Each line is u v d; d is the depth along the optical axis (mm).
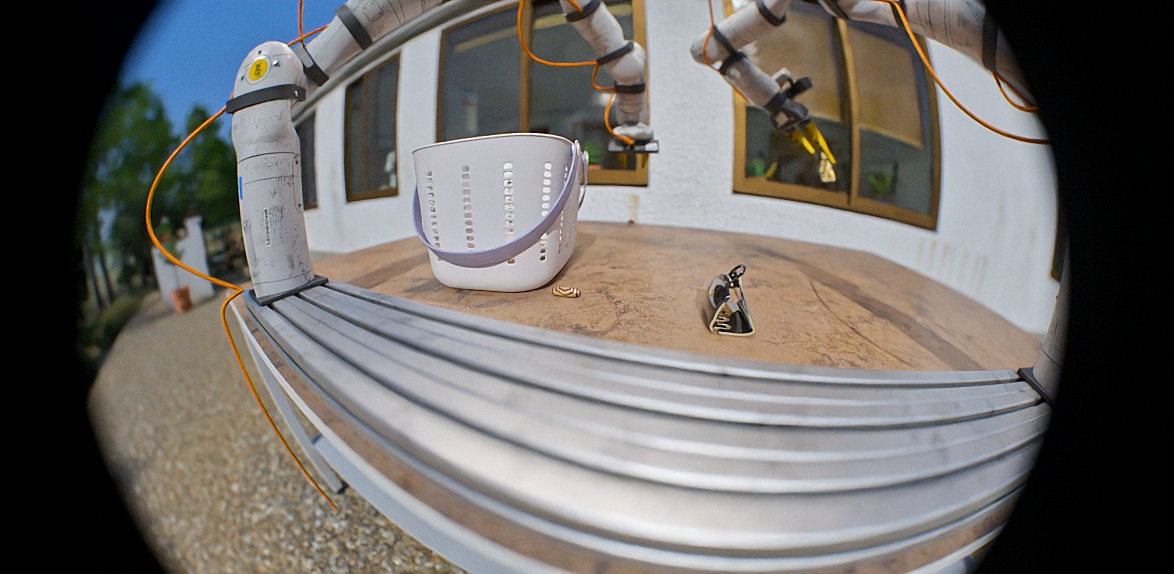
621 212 1557
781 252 708
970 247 667
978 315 202
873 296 351
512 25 1404
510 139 299
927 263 888
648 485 89
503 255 337
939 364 141
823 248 840
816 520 52
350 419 131
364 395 120
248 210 198
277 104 183
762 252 694
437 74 1680
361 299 264
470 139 303
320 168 2528
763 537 54
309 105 2359
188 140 110
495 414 119
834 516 50
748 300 356
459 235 349
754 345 242
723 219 1370
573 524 77
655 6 1098
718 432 103
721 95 1170
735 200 1317
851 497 58
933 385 88
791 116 428
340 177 2397
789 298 358
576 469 98
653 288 407
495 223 336
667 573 72
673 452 97
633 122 602
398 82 1816
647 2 1102
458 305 343
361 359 150
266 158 196
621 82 482
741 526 60
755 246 782
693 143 1309
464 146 308
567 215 419
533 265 362
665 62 1209
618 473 94
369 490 473
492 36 1587
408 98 1817
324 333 176
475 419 115
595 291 395
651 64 1238
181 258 1470
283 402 478
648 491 86
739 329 268
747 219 1321
